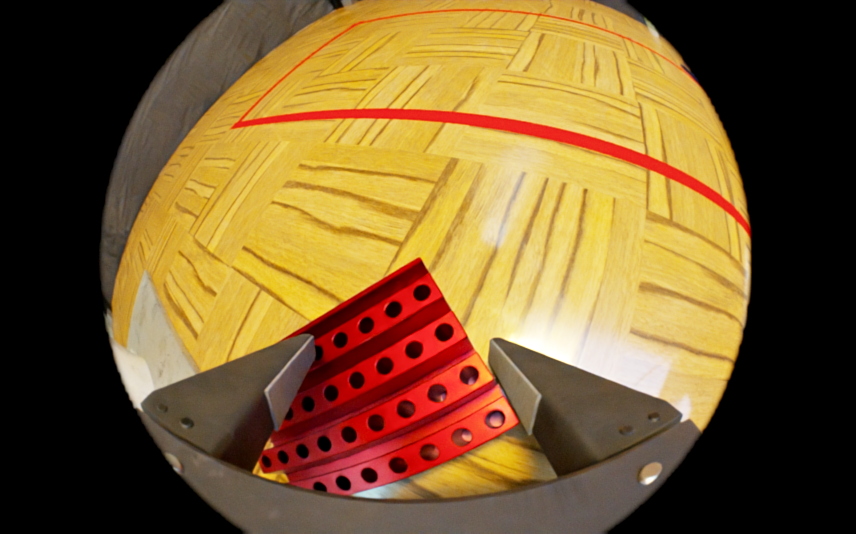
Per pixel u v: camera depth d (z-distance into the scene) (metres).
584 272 0.149
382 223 0.199
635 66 0.230
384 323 0.135
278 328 0.183
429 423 0.128
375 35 0.410
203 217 0.282
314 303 0.184
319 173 0.244
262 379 0.080
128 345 0.228
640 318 0.128
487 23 0.341
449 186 0.199
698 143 0.161
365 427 0.114
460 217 0.186
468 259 0.171
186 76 0.449
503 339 0.133
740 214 0.115
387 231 0.195
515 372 0.101
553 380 0.087
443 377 0.117
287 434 0.131
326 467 0.125
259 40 0.616
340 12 0.697
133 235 0.417
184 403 0.051
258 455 0.060
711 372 0.091
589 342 0.132
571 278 0.150
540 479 0.106
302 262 0.202
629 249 0.147
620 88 0.212
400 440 0.126
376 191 0.214
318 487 0.106
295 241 0.214
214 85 0.566
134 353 0.203
